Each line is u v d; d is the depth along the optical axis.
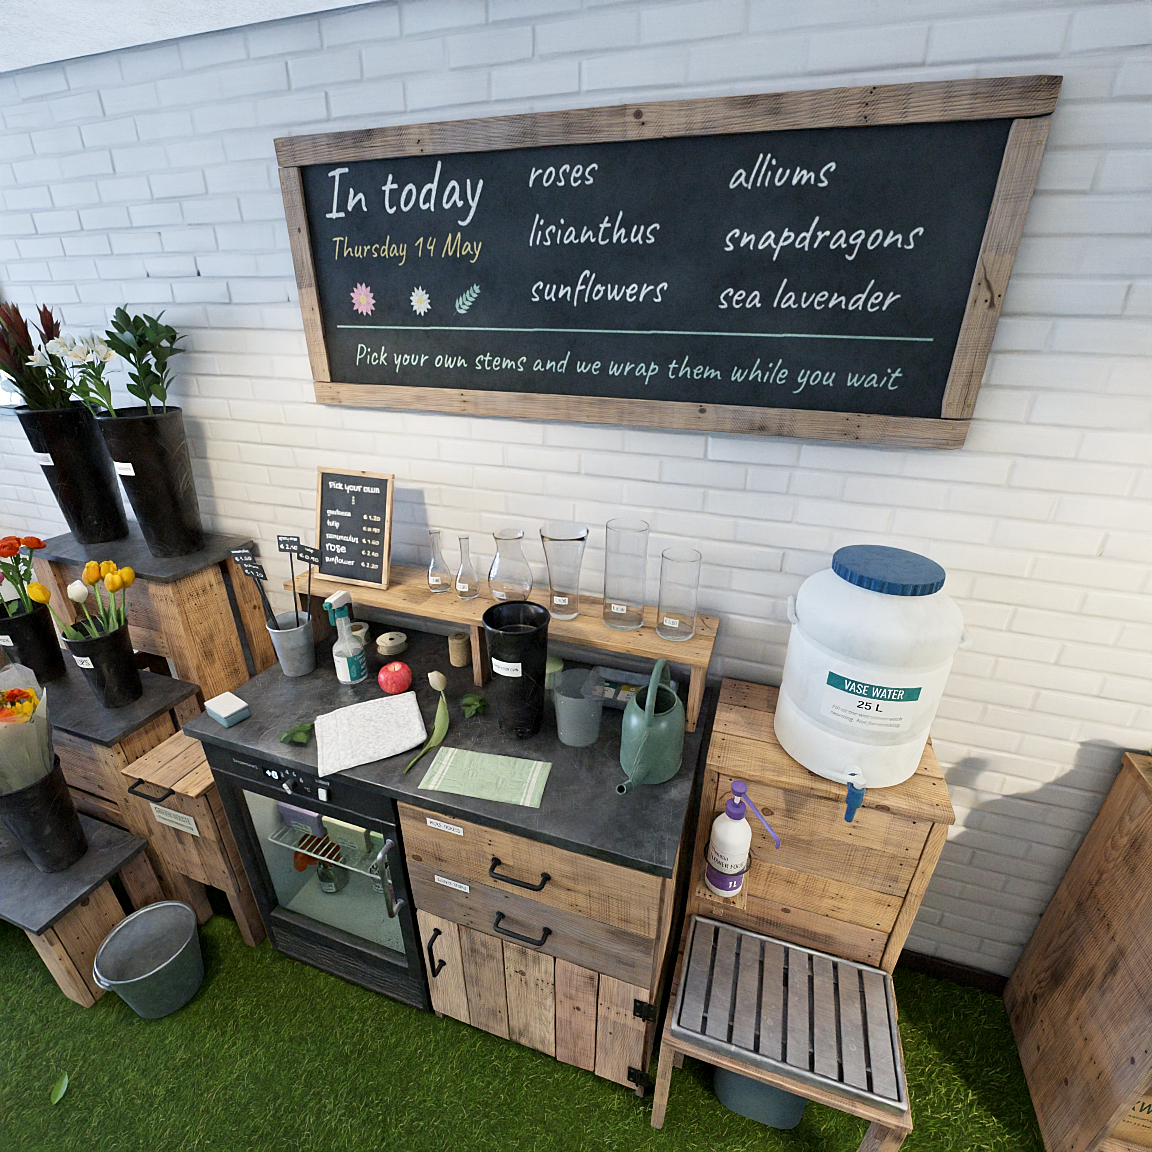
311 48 1.242
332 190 1.337
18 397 1.969
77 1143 1.315
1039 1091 1.387
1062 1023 1.346
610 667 1.562
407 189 1.283
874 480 1.232
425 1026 1.571
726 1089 1.373
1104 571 1.161
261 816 1.550
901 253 1.051
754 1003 1.227
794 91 0.999
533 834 1.117
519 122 1.151
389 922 1.653
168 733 1.695
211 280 1.556
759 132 1.046
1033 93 0.905
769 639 1.454
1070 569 1.179
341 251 1.389
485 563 1.634
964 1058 1.511
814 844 1.242
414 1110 1.400
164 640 1.823
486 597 1.533
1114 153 0.922
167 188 1.485
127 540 1.855
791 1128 1.357
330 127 1.297
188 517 1.720
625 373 1.293
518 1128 1.372
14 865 1.573
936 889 1.590
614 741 1.345
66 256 1.680
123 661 1.612
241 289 1.536
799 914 1.335
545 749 1.317
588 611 1.469
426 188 1.269
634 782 1.067
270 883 1.614
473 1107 1.406
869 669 1.060
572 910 1.176
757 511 1.336
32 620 1.668
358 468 1.644
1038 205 0.976
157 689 1.729
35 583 1.478
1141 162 0.915
